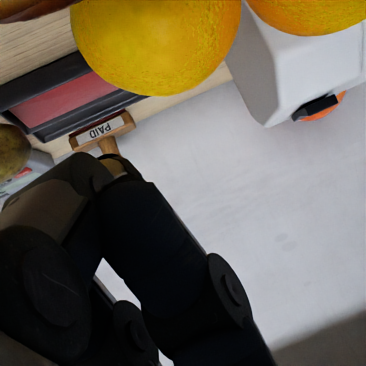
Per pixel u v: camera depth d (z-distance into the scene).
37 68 0.342
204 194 0.580
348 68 0.322
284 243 0.568
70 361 0.062
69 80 0.338
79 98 0.385
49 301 0.063
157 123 0.594
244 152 0.583
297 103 0.331
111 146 0.519
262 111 0.370
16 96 0.339
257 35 0.313
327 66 0.316
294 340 0.555
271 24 0.257
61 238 0.073
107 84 0.381
